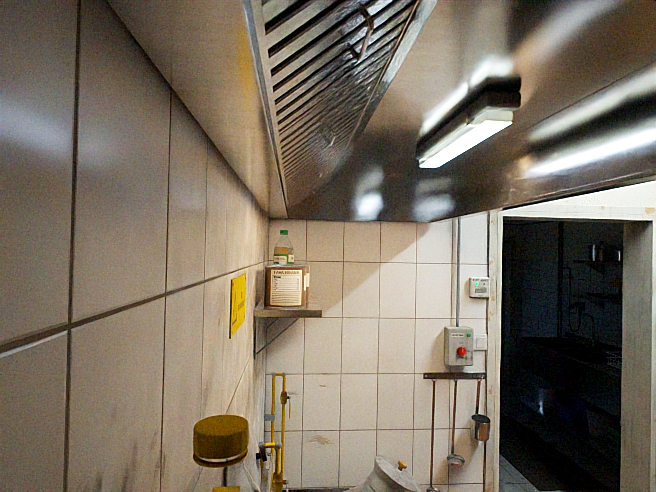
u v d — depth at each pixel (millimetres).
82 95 277
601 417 3876
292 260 1911
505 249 6289
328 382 2289
